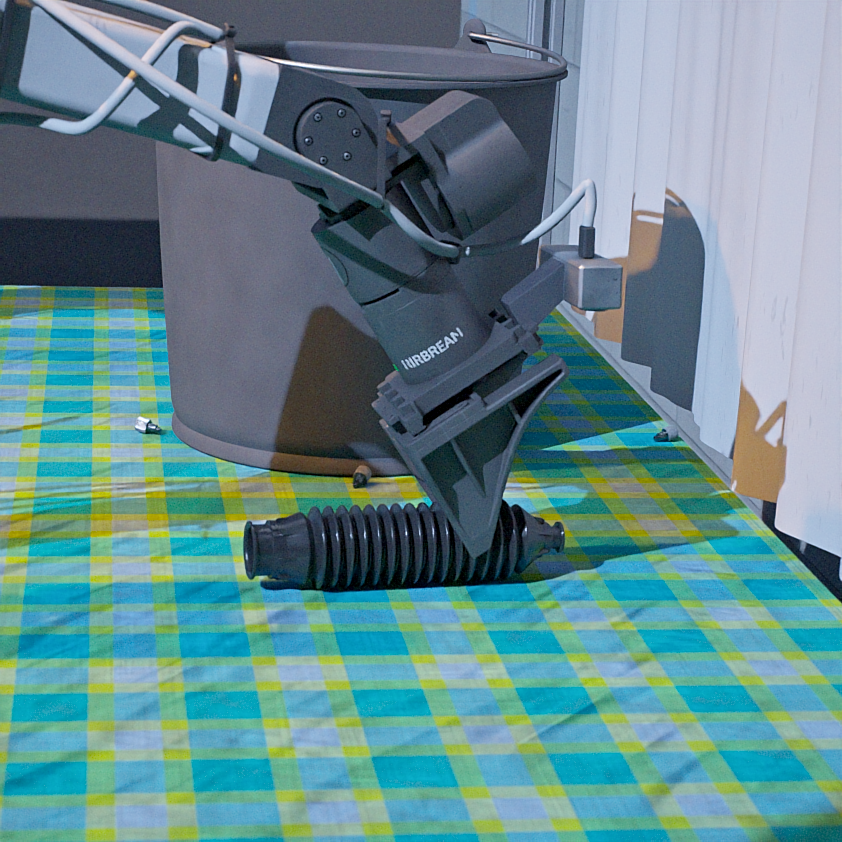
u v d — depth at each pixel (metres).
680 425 2.927
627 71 1.867
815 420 1.360
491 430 1.228
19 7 1.100
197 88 1.141
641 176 1.811
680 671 1.149
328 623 1.197
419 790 0.989
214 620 1.194
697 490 1.481
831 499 1.355
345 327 1.441
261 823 0.949
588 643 1.184
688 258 1.679
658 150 1.793
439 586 1.265
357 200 1.175
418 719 1.070
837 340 1.335
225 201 1.441
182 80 1.139
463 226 1.217
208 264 1.464
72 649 1.142
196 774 0.996
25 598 1.215
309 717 1.067
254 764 1.010
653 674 1.143
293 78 1.151
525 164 1.213
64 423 1.580
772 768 1.031
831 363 1.342
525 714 1.082
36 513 1.368
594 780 1.008
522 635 1.191
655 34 1.778
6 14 1.095
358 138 1.165
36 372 1.725
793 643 1.198
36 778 0.985
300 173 1.165
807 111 1.394
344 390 1.455
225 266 1.454
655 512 1.427
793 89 1.399
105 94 1.128
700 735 1.066
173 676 1.111
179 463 1.491
